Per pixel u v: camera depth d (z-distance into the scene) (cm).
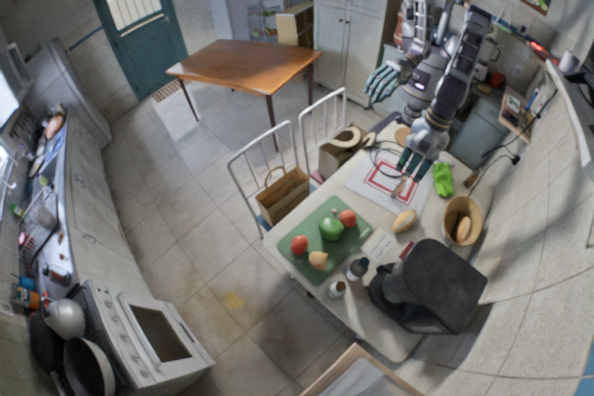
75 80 151.0
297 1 314.2
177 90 280.6
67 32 116.1
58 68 113.2
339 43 194.8
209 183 190.9
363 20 159.2
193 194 185.0
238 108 246.7
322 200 93.5
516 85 126.6
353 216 81.9
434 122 55.1
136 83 253.9
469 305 41.3
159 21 216.6
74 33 126.2
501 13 95.2
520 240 47.9
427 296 43.6
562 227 30.1
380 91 91.0
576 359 8.4
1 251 36.6
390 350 62.1
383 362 74.2
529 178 61.8
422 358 52.9
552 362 12.8
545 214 40.4
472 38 45.6
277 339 126.6
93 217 113.5
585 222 21.9
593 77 15.7
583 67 20.0
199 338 123.9
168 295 138.5
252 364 116.8
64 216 75.0
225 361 116.7
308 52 175.1
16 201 65.6
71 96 147.1
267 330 129.7
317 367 116.5
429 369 44.6
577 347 9.7
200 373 93.6
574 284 18.3
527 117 84.2
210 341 123.4
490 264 58.2
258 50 181.3
